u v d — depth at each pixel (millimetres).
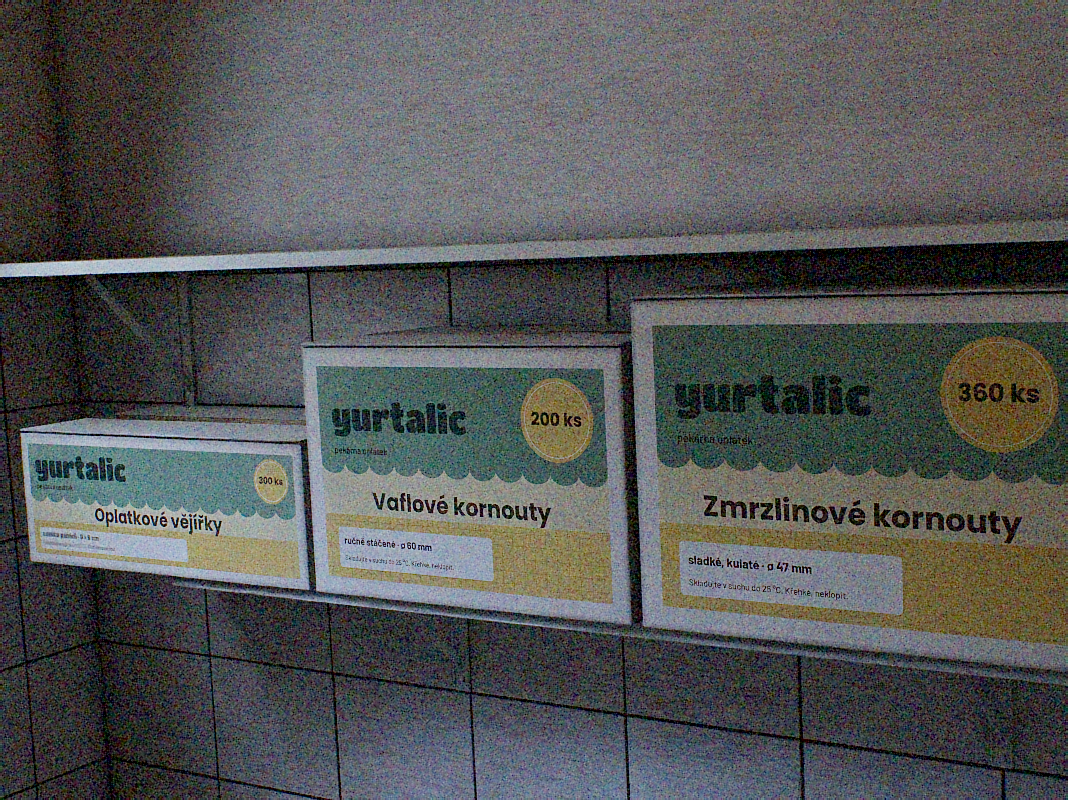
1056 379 1456
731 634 1663
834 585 1596
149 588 2556
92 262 2110
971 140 1776
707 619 1676
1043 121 1732
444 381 1825
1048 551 1478
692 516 1672
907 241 1514
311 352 1926
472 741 2244
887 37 1813
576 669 2134
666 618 1702
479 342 1800
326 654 2369
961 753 1859
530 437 1769
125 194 2491
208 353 2427
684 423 1663
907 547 1550
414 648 2278
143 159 2461
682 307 1650
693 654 2035
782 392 1600
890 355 1536
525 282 2106
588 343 1716
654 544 1700
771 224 1916
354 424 1903
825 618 1605
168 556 2097
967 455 1508
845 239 1547
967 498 1513
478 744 2237
